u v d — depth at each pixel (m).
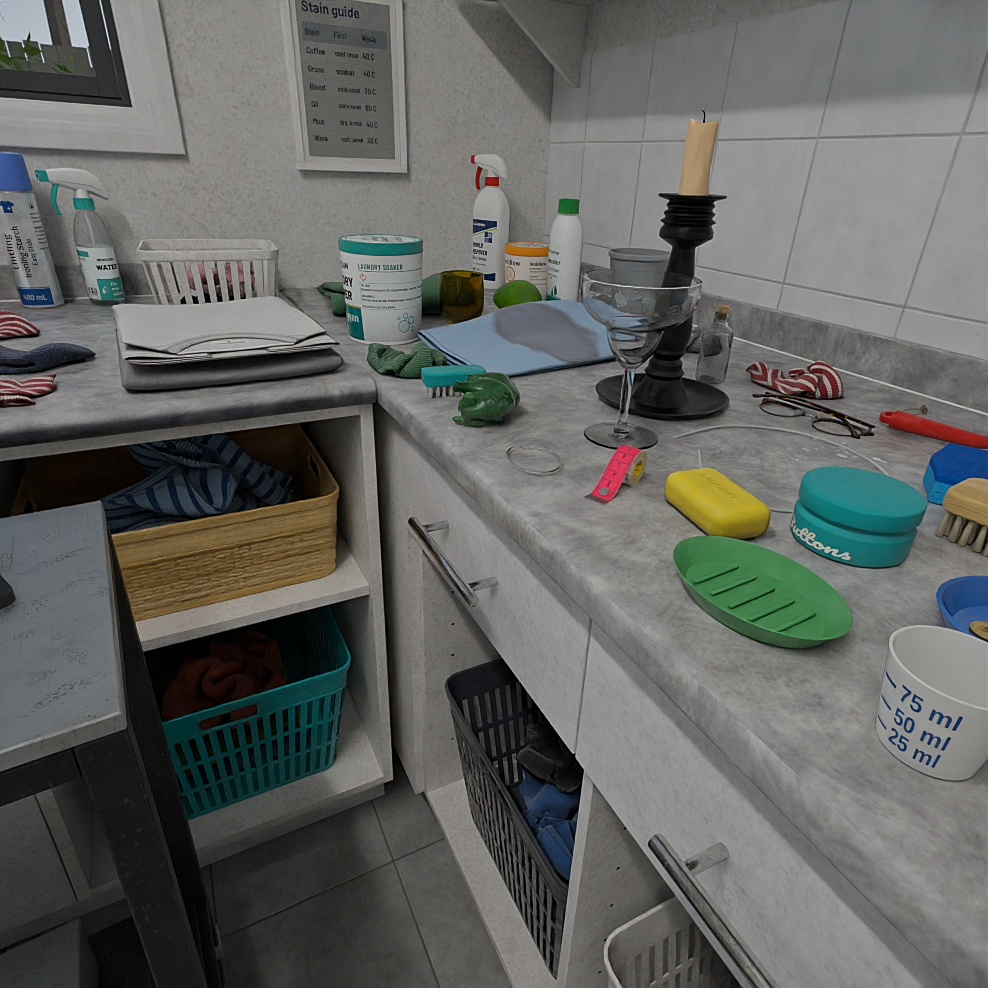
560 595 0.548
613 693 0.500
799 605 0.432
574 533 0.514
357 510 1.001
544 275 1.307
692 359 0.993
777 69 0.980
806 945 0.365
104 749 0.427
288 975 1.036
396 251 0.947
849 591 0.456
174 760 1.022
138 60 1.137
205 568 0.931
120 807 0.451
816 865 0.348
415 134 1.395
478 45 1.379
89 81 1.189
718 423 0.747
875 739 0.338
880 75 0.853
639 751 0.482
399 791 1.333
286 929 1.095
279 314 0.956
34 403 0.728
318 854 1.210
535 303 1.063
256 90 1.238
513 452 0.654
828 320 0.974
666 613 0.426
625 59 1.260
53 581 0.545
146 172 1.215
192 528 0.889
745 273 1.094
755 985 0.346
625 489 0.587
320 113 1.285
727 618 0.406
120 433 0.742
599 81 1.338
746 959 0.354
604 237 1.410
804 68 0.942
